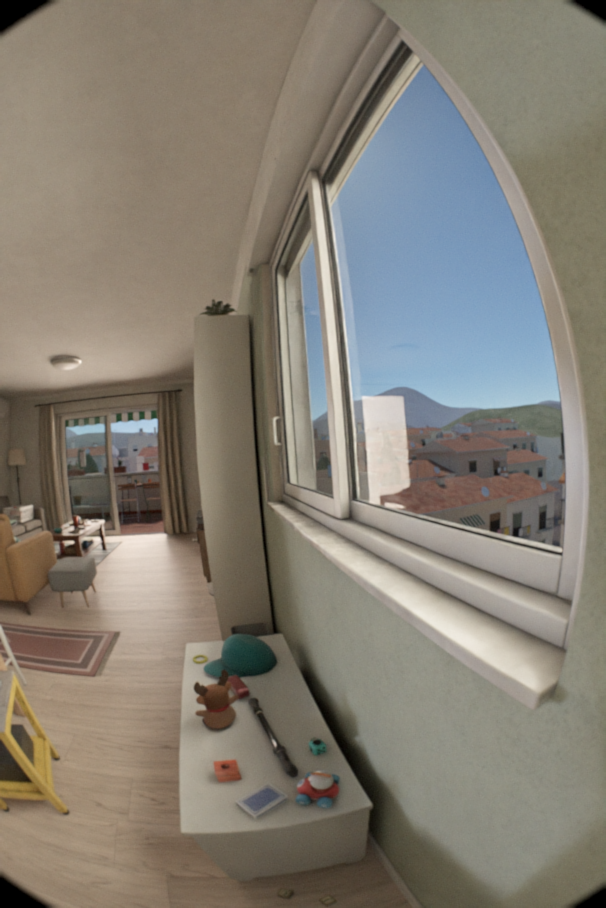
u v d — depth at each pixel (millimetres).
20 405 4626
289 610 1363
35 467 4723
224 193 1366
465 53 139
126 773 750
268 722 735
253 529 1819
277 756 597
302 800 431
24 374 3468
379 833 478
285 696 859
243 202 1469
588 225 140
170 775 802
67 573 2239
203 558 3121
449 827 253
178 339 3530
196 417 1748
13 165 626
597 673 150
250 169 1209
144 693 1339
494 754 232
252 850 356
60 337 2717
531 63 87
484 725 261
